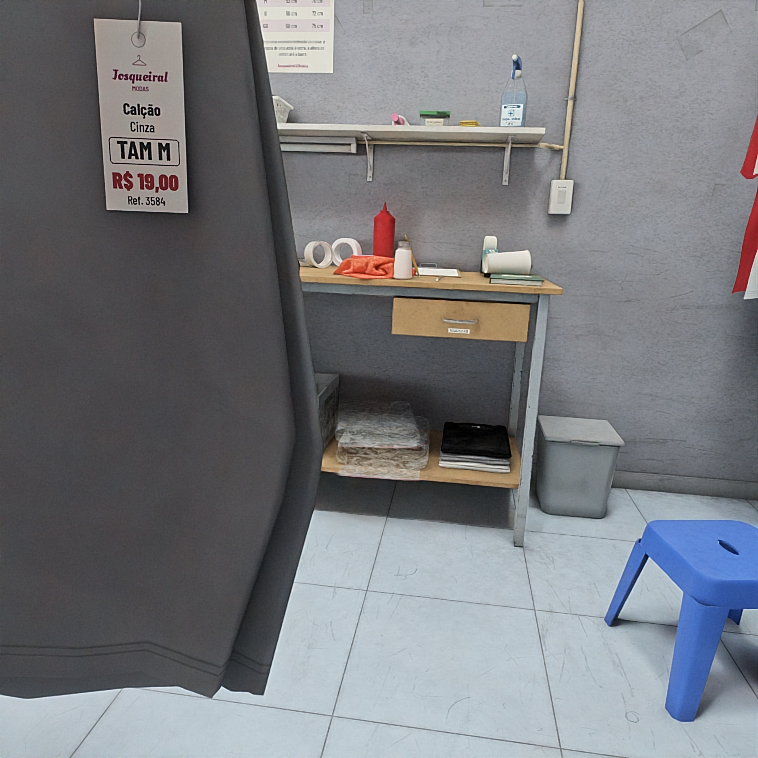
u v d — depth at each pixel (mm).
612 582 1744
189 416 331
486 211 2245
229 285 312
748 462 2327
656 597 1679
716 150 2093
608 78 2087
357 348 2437
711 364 2262
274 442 331
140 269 309
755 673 1395
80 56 287
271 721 1206
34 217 302
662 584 1744
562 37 2077
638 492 2379
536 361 1775
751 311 2199
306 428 346
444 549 1891
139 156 294
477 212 2250
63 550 346
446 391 2427
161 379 324
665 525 1446
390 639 1463
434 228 2285
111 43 282
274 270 311
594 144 2142
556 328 2309
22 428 328
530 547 1924
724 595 1221
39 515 340
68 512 341
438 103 2181
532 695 1302
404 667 1371
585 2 2043
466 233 2273
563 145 2147
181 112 290
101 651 366
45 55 287
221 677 366
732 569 1261
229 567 350
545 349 2334
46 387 322
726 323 2220
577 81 2102
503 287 1710
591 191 2179
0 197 300
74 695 1253
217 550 349
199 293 314
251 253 308
